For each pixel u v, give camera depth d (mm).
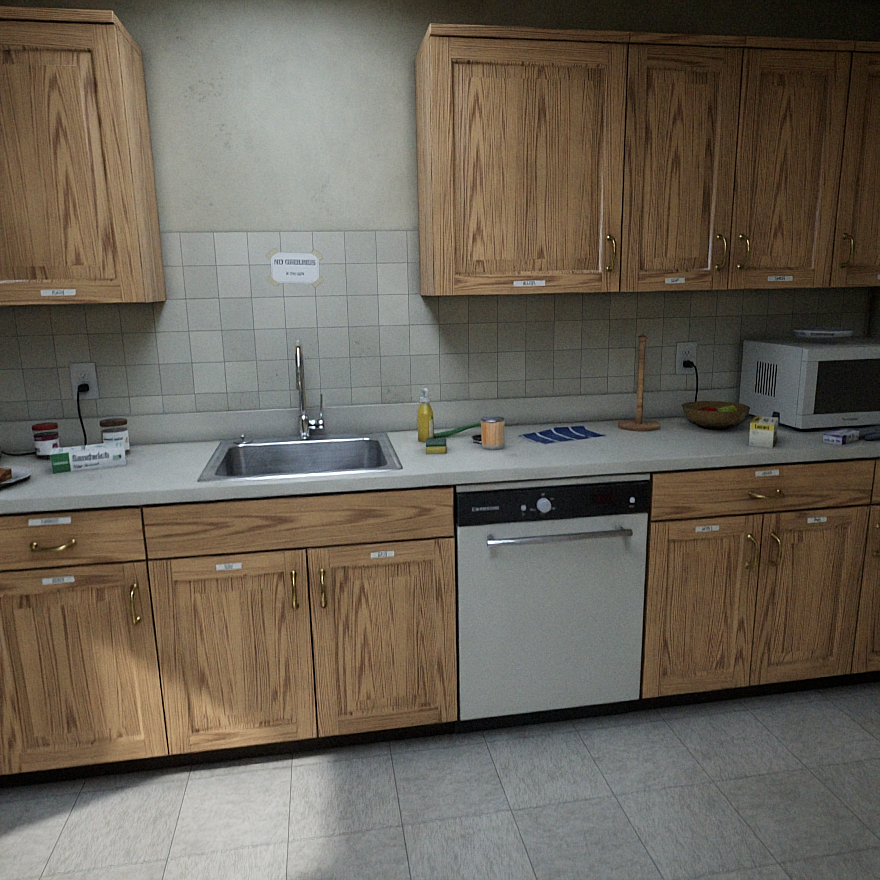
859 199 2388
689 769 2131
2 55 1893
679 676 2316
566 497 2110
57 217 1991
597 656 2248
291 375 2506
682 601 2258
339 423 2558
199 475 2036
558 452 2229
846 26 2586
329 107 2353
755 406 2683
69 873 1793
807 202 2354
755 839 1861
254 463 2424
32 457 2295
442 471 2030
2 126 1923
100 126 1964
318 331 2490
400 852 1840
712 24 2504
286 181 2378
